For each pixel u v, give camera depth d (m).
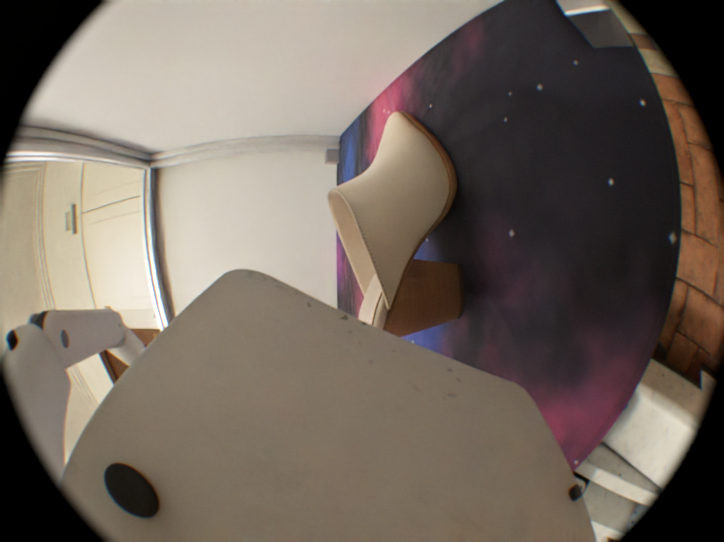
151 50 0.092
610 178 0.069
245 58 0.190
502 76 0.119
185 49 0.125
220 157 0.581
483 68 0.134
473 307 0.197
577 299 0.101
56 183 0.414
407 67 0.242
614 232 0.073
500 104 0.133
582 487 0.156
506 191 0.150
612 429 0.196
